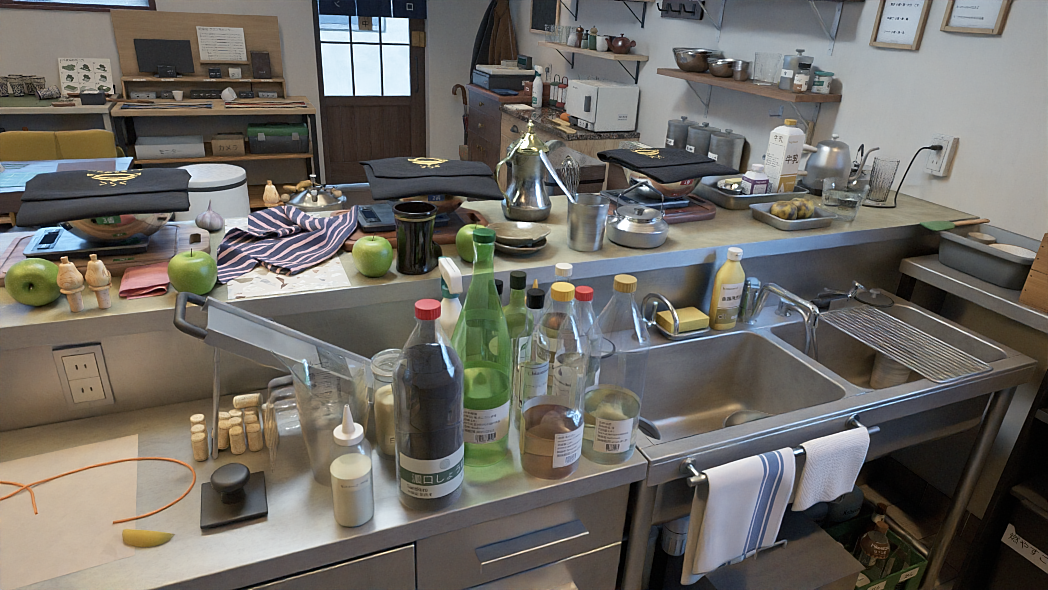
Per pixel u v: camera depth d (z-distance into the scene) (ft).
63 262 3.495
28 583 2.754
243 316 3.607
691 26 10.017
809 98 7.508
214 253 4.487
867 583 5.903
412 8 16.491
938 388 4.673
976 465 5.533
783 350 5.057
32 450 3.523
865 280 6.198
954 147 6.533
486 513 3.372
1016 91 5.988
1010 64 6.007
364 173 18.333
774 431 4.090
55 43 14.136
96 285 3.565
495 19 15.598
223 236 4.797
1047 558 5.446
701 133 9.363
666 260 5.028
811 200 5.903
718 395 5.477
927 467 7.261
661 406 5.250
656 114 11.116
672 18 10.415
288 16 15.697
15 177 9.045
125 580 2.796
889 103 7.157
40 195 3.927
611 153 5.836
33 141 10.284
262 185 16.662
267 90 16.014
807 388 4.867
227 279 4.077
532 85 13.887
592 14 12.635
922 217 6.288
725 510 3.873
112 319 3.600
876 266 6.181
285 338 3.689
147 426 3.765
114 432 3.700
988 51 6.166
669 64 10.626
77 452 3.525
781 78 7.893
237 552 2.966
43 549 2.920
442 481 3.194
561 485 3.513
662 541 5.301
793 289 5.841
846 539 6.647
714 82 8.628
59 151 10.495
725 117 9.567
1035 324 5.169
